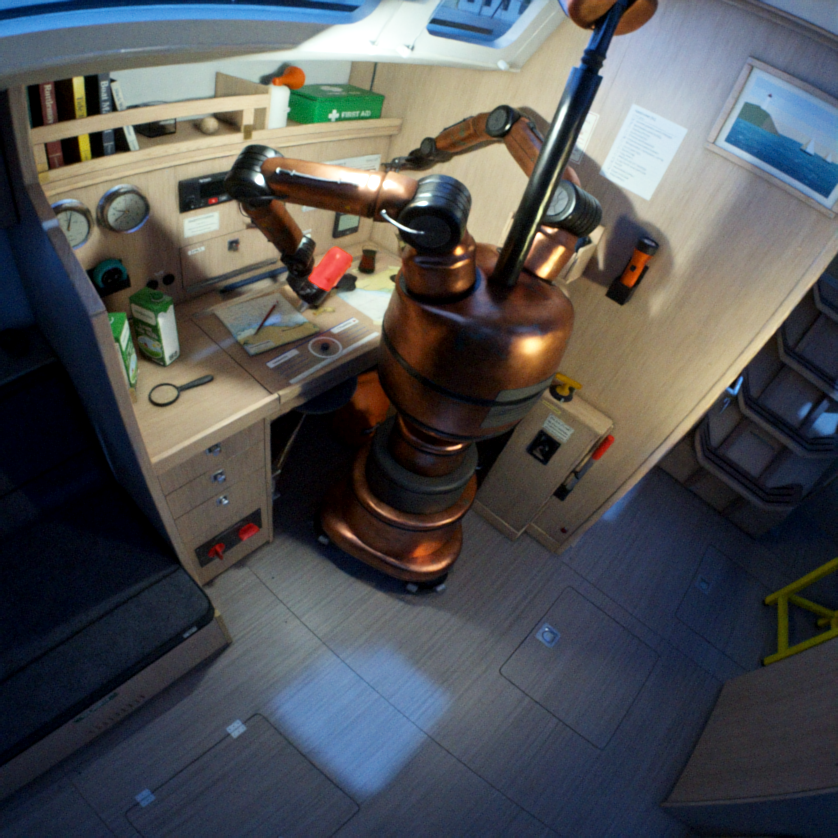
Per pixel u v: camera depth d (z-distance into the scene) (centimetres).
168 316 106.6
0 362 100.1
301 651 151.1
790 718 113.5
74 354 83.5
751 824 101.5
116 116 80.8
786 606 183.9
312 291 135.1
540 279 100.6
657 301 122.0
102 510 123.1
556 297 96.8
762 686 140.6
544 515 192.5
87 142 82.7
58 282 65.9
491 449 184.6
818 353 201.3
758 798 95.6
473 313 88.3
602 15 57.1
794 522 241.3
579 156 115.0
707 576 204.6
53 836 88.7
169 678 126.8
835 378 197.9
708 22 77.4
